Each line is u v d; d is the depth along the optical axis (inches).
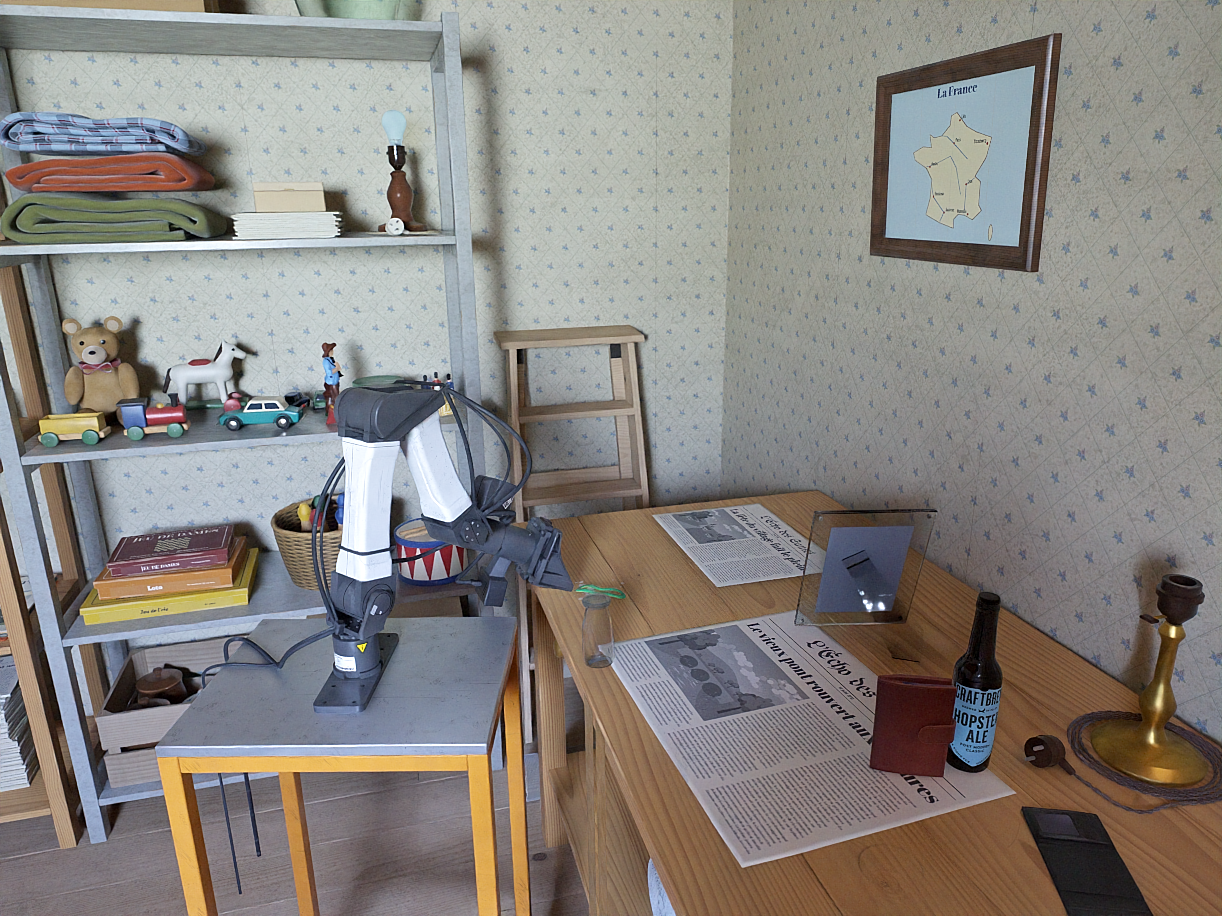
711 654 51.75
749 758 42.10
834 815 38.18
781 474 89.82
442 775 89.82
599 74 89.11
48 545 87.61
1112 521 48.86
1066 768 40.63
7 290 78.28
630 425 96.01
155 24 65.26
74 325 76.94
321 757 42.29
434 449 49.10
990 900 33.51
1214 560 42.96
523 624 92.71
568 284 94.47
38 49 75.76
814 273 79.30
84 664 89.65
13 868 77.93
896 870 35.04
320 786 88.35
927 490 65.52
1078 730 44.05
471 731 42.99
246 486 91.27
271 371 88.67
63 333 82.56
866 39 67.95
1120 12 45.36
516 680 55.04
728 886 34.33
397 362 91.86
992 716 39.91
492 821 43.54
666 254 96.51
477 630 53.08
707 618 56.20
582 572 63.35
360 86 83.44
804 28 77.07
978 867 35.15
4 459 69.50
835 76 72.82
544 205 91.37
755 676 49.27
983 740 40.19
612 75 89.49
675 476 104.74
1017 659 50.81
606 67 89.10
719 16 90.72
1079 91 48.39
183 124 80.35
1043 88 49.38
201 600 79.61
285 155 83.38
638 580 61.91
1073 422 50.98
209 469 89.76
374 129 84.85
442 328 92.13
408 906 73.21
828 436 79.51
